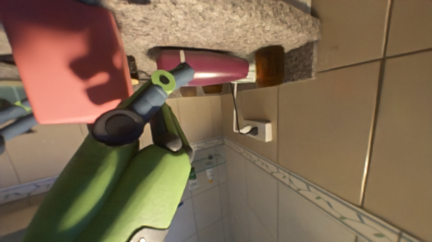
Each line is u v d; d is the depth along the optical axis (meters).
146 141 0.598
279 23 0.190
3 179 0.405
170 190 0.064
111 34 0.131
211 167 0.654
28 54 0.102
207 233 0.846
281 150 0.393
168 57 0.214
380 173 0.208
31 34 0.102
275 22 0.186
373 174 0.216
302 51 0.273
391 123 0.189
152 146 0.065
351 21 0.210
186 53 0.226
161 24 0.162
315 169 0.306
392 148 0.192
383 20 0.180
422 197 0.174
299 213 0.369
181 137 0.097
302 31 0.220
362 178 0.229
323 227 0.310
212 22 0.167
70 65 0.116
